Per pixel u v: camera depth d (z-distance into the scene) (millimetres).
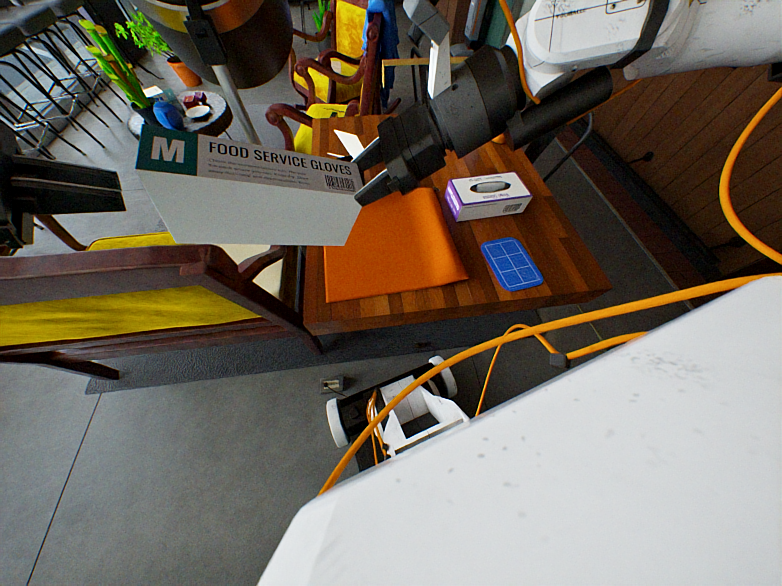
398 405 576
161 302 590
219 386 1233
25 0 1959
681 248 1700
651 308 1488
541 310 1470
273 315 723
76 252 418
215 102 1690
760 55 199
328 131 1032
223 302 662
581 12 194
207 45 406
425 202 794
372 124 1064
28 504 991
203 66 520
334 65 2062
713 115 1462
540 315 1454
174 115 1435
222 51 418
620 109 1984
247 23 450
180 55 516
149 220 1779
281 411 1183
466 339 1363
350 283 664
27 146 2082
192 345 1036
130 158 2139
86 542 940
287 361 1288
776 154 1248
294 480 1052
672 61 211
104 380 1192
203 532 964
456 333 1379
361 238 744
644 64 213
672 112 1656
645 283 1577
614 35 191
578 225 1820
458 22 3204
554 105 245
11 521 963
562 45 203
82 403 1182
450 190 788
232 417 1166
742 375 51
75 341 825
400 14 4259
